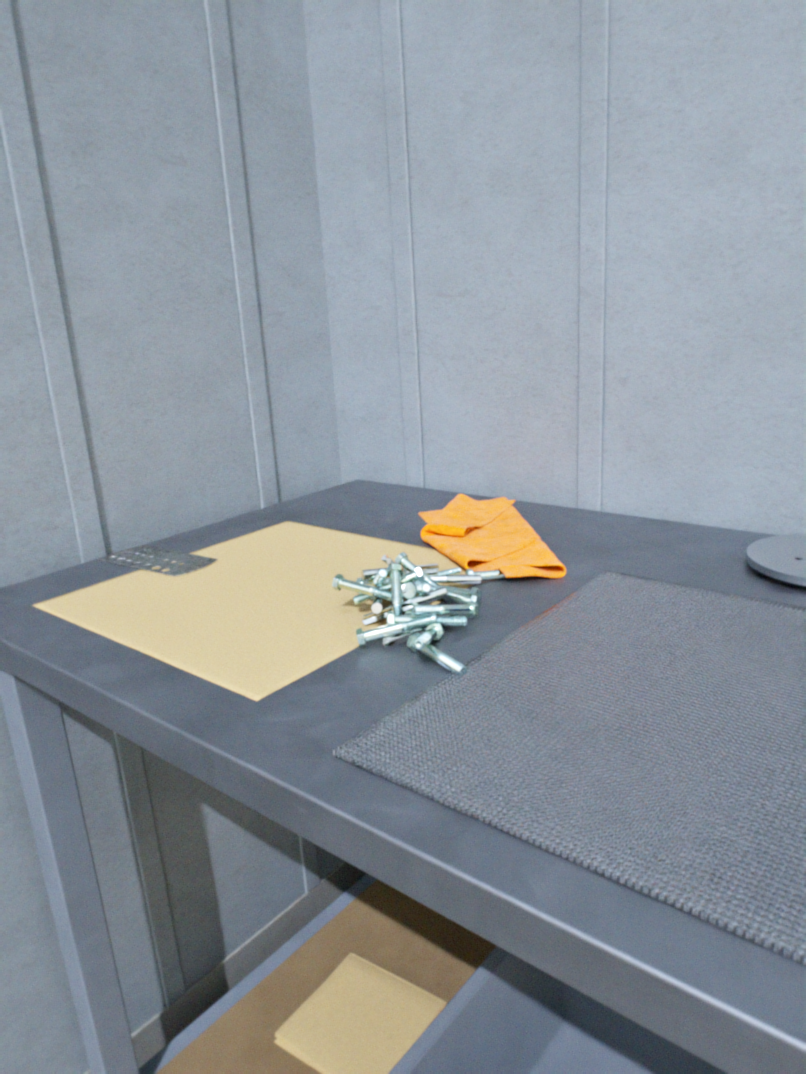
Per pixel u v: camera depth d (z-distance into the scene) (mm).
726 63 805
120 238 966
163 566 897
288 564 883
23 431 909
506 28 945
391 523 1022
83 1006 955
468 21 974
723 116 820
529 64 938
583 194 931
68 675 643
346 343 1248
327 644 668
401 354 1173
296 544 956
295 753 508
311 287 1221
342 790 466
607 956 344
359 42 1084
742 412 887
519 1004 965
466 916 398
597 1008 1044
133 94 952
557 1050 1035
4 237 861
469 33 977
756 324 853
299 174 1170
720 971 327
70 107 896
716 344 885
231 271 1101
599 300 953
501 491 1130
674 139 857
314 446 1276
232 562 902
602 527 950
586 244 945
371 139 1114
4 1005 993
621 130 890
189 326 1061
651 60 850
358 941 1240
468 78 994
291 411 1227
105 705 611
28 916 1002
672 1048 978
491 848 410
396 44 1040
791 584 738
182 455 1083
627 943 345
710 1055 321
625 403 974
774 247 822
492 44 962
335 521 1048
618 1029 1028
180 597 800
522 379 1059
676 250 886
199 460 1106
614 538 906
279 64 1112
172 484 1077
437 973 1172
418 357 1163
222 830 1241
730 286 860
